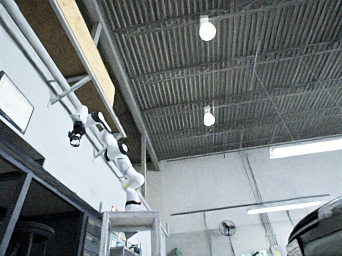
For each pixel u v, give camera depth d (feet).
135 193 6.253
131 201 6.049
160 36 19.215
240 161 32.900
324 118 29.933
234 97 25.560
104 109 10.203
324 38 20.430
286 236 25.796
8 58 6.265
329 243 4.488
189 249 26.670
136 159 34.863
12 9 5.869
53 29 7.158
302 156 31.715
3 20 6.298
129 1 16.704
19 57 6.723
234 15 16.673
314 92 25.383
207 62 21.492
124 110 26.107
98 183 10.988
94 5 14.999
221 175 32.016
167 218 29.455
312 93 26.001
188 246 26.897
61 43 7.552
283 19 18.749
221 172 32.316
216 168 32.850
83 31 8.691
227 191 30.388
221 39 19.827
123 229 6.210
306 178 29.640
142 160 24.239
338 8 18.335
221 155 34.088
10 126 4.163
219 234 27.156
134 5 17.066
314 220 5.178
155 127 28.981
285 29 19.473
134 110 23.337
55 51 7.767
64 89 8.102
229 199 29.652
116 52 19.781
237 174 31.692
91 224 5.607
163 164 34.832
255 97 25.894
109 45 17.381
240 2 17.431
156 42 19.632
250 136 32.074
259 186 30.055
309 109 28.244
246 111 27.722
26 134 6.518
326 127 31.581
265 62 20.295
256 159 32.660
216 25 18.777
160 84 23.422
